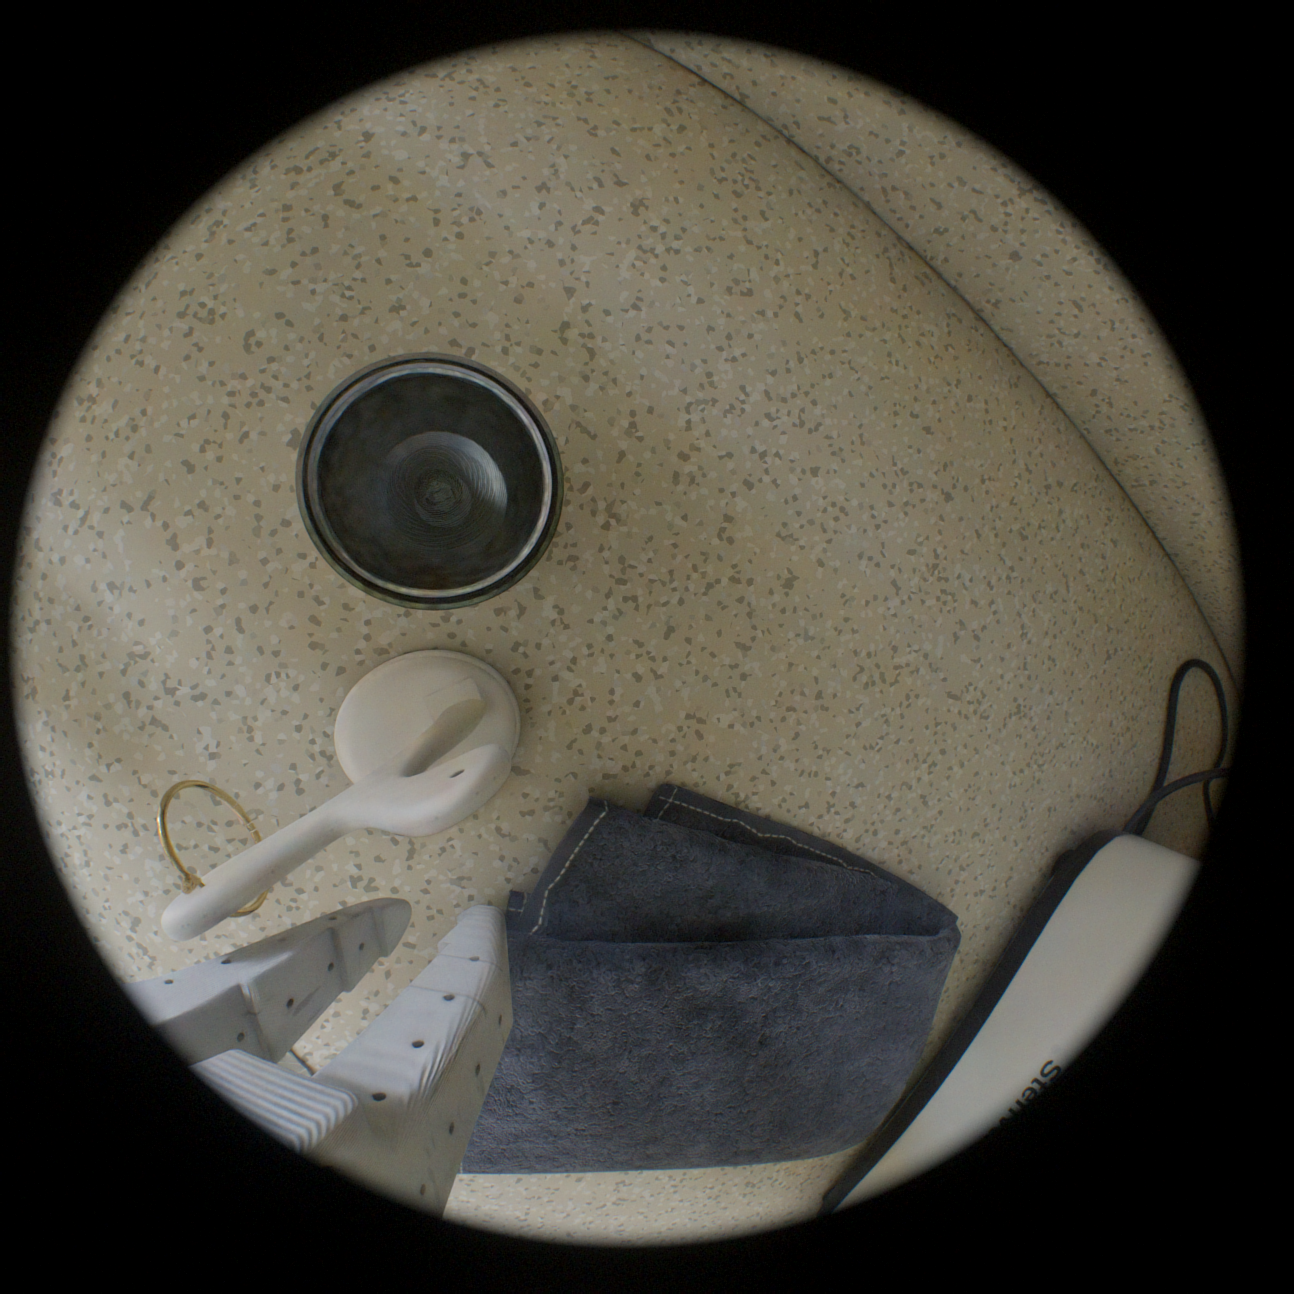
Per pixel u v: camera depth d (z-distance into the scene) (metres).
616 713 0.167
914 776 0.199
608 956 0.148
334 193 0.132
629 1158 0.157
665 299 0.159
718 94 0.157
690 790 0.176
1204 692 0.255
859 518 0.183
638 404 0.160
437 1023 0.066
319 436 0.094
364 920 0.098
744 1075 0.160
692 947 0.157
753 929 0.171
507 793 0.161
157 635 0.133
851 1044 0.169
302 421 0.138
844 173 0.165
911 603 0.191
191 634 0.135
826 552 0.181
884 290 0.178
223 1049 0.066
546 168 0.146
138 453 0.127
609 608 0.164
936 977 0.170
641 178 0.154
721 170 0.160
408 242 0.139
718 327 0.164
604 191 0.151
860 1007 0.169
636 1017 0.148
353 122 0.130
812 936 0.177
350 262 0.136
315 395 0.138
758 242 0.165
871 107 0.134
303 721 0.145
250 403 0.134
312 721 0.145
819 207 0.169
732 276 0.164
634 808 0.172
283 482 0.138
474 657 0.154
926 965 0.168
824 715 0.186
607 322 0.156
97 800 0.131
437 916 0.159
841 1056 0.168
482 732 0.147
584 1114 0.147
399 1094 0.053
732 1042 0.158
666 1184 0.192
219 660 0.138
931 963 0.169
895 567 0.188
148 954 0.137
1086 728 0.224
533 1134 0.147
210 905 0.074
